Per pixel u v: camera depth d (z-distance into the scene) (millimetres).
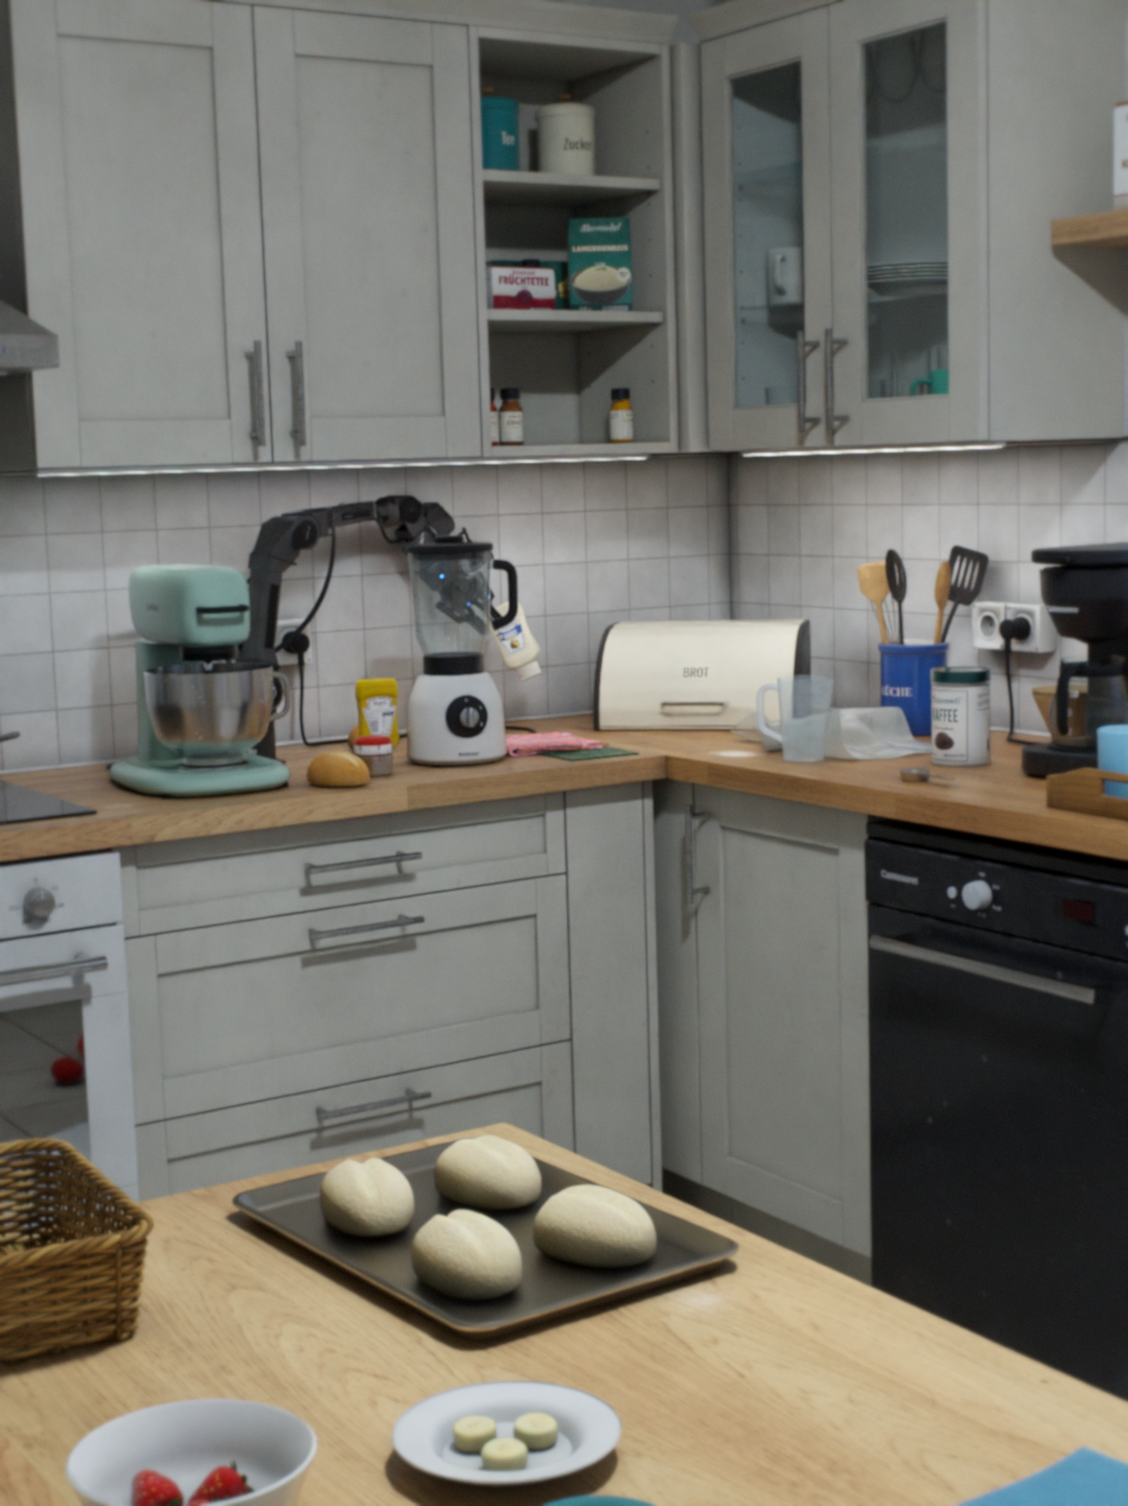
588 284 3949
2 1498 1385
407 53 3624
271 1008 3382
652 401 4022
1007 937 3077
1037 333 3440
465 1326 1597
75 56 3328
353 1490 1382
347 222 3602
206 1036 3326
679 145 3917
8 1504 1377
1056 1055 3017
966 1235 3208
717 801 3645
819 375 3705
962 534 3910
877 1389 1508
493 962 3596
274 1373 1565
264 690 3392
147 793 3386
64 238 3337
